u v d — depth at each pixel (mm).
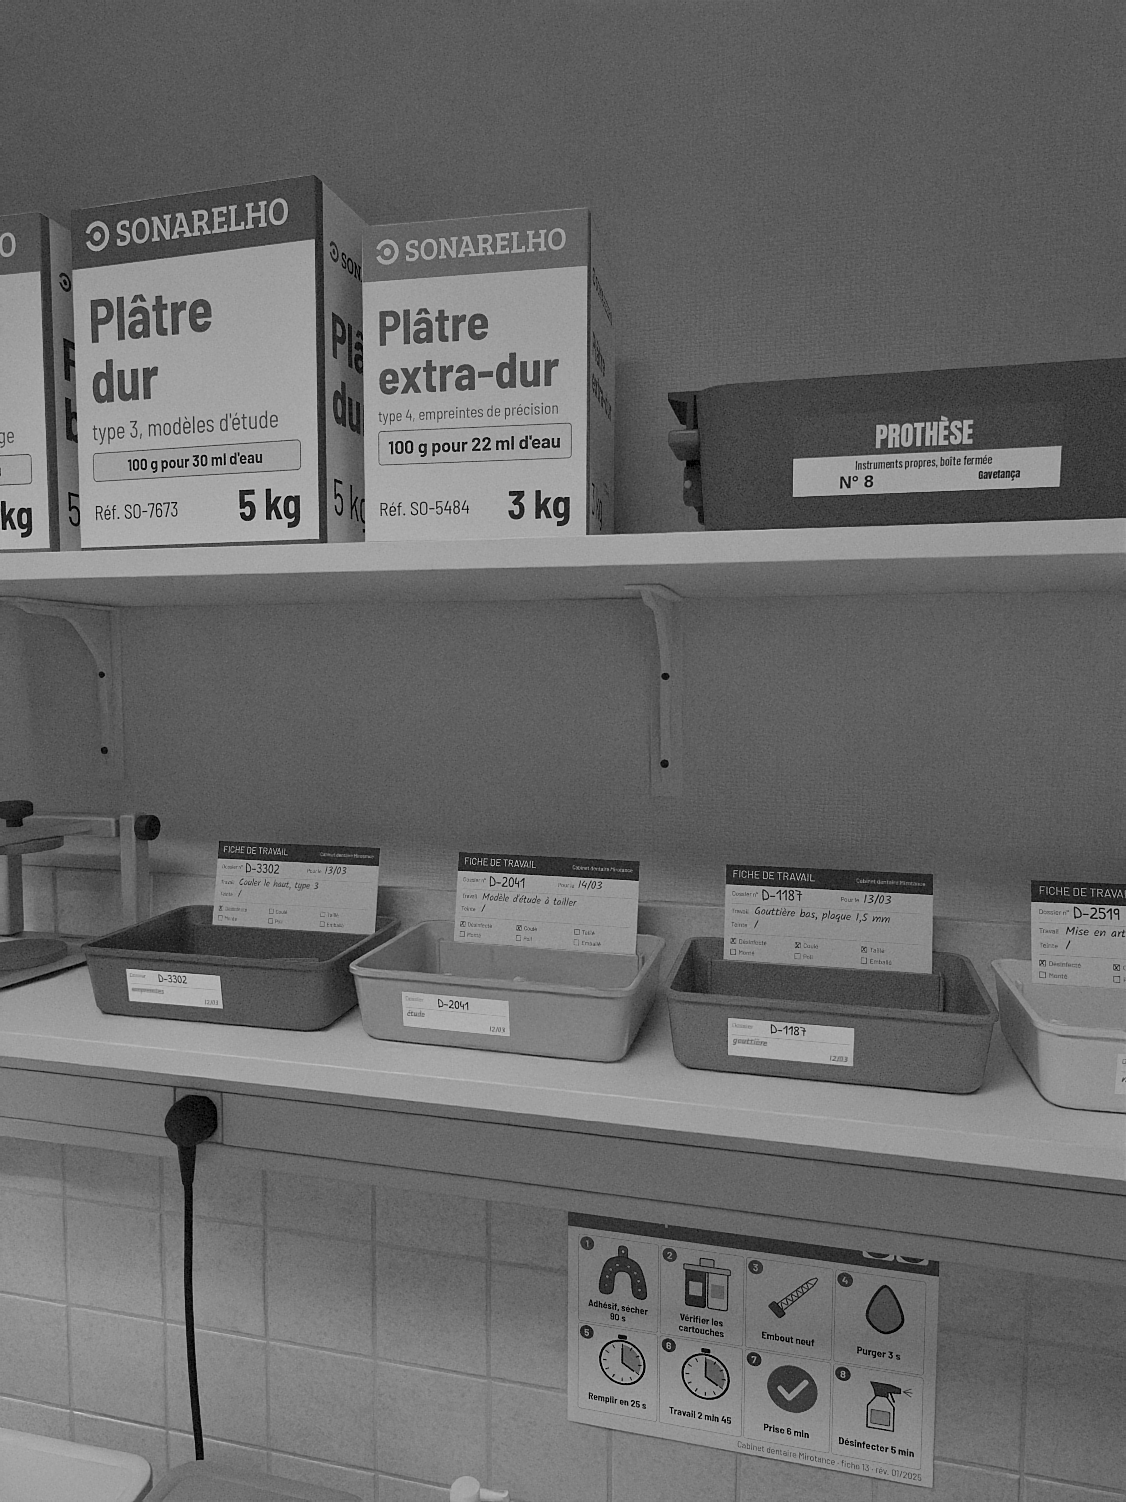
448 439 657
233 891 862
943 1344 794
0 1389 1024
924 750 774
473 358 650
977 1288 785
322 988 702
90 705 951
